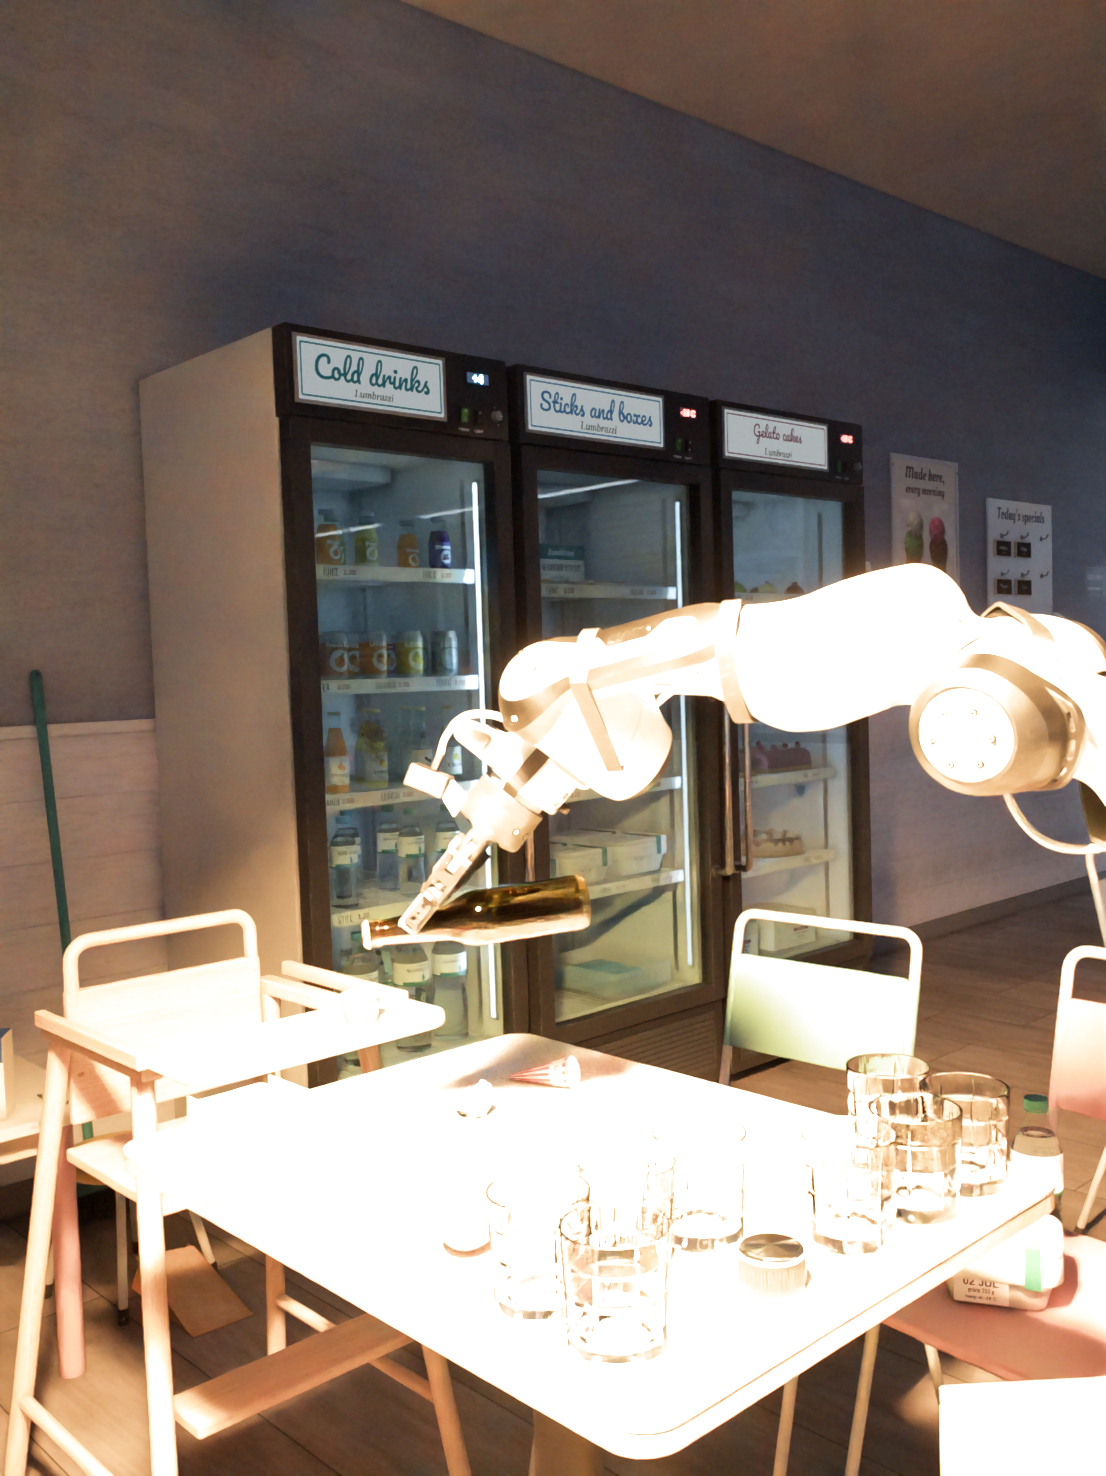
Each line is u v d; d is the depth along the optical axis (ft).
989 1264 5.146
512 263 13.556
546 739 3.920
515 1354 3.213
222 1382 5.763
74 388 10.457
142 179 10.812
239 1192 4.284
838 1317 3.342
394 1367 6.711
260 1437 7.152
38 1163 6.380
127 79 10.709
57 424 10.370
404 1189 4.264
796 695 3.477
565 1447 4.408
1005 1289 5.136
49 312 10.311
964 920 19.905
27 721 10.252
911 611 3.257
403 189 12.602
